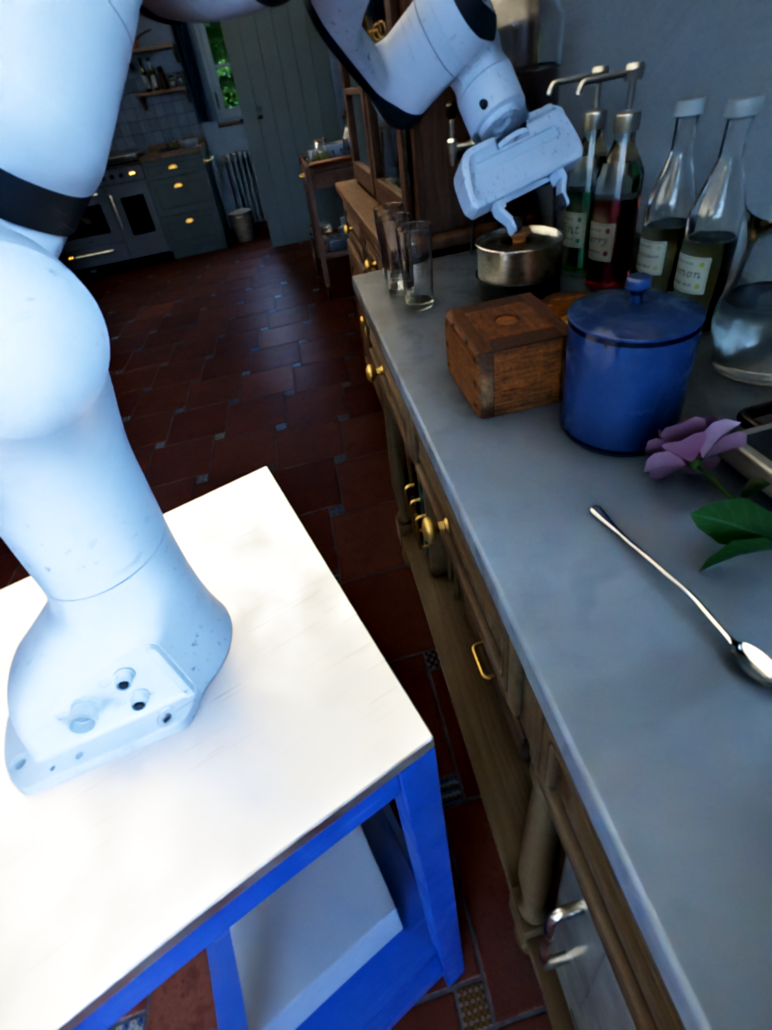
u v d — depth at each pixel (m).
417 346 0.805
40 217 0.337
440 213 1.219
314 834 0.385
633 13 0.830
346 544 1.751
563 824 0.404
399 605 1.522
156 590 0.428
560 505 0.488
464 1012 0.859
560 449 0.554
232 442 2.372
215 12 0.382
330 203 5.056
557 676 0.358
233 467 2.211
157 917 0.351
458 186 0.720
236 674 0.489
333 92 4.562
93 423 0.323
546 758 0.409
